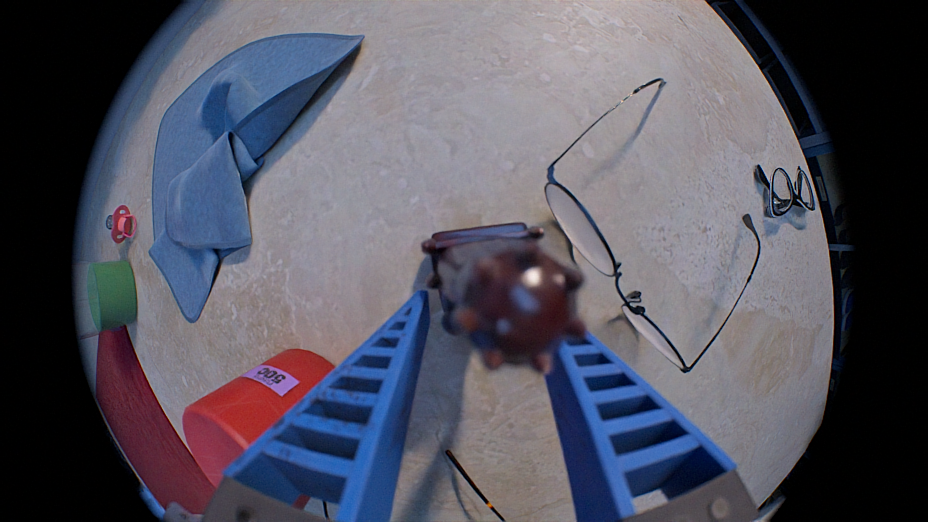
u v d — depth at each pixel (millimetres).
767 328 145
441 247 93
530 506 162
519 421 155
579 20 131
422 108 141
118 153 148
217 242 141
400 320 83
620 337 149
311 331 154
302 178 146
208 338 158
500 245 64
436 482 161
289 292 152
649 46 130
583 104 138
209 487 177
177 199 134
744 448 156
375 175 145
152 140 146
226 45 136
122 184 151
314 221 148
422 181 145
